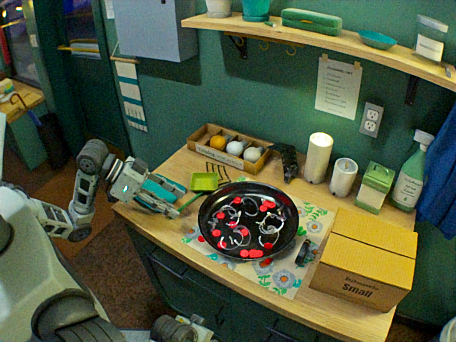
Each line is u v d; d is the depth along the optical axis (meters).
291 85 0.934
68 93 2.215
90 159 0.644
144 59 1.263
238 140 1.106
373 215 0.811
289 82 0.932
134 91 1.424
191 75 1.161
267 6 0.719
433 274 0.958
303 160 1.028
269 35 0.686
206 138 1.148
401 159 0.829
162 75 1.256
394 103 0.750
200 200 0.898
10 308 0.267
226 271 0.704
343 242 0.598
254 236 0.783
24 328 0.287
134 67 1.319
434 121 0.691
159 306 1.471
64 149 2.451
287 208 0.842
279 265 0.708
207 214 0.843
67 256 1.704
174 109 1.340
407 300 1.131
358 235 0.609
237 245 0.756
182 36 0.965
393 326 1.239
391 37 0.647
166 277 1.066
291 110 0.990
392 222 0.781
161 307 1.466
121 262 1.698
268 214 0.832
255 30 0.699
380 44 0.563
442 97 0.637
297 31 0.664
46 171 2.423
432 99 0.662
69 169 2.425
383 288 0.519
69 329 0.298
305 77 0.887
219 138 1.039
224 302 0.850
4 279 0.301
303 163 1.015
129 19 1.016
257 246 0.756
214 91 1.142
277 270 0.697
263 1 0.695
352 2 0.656
